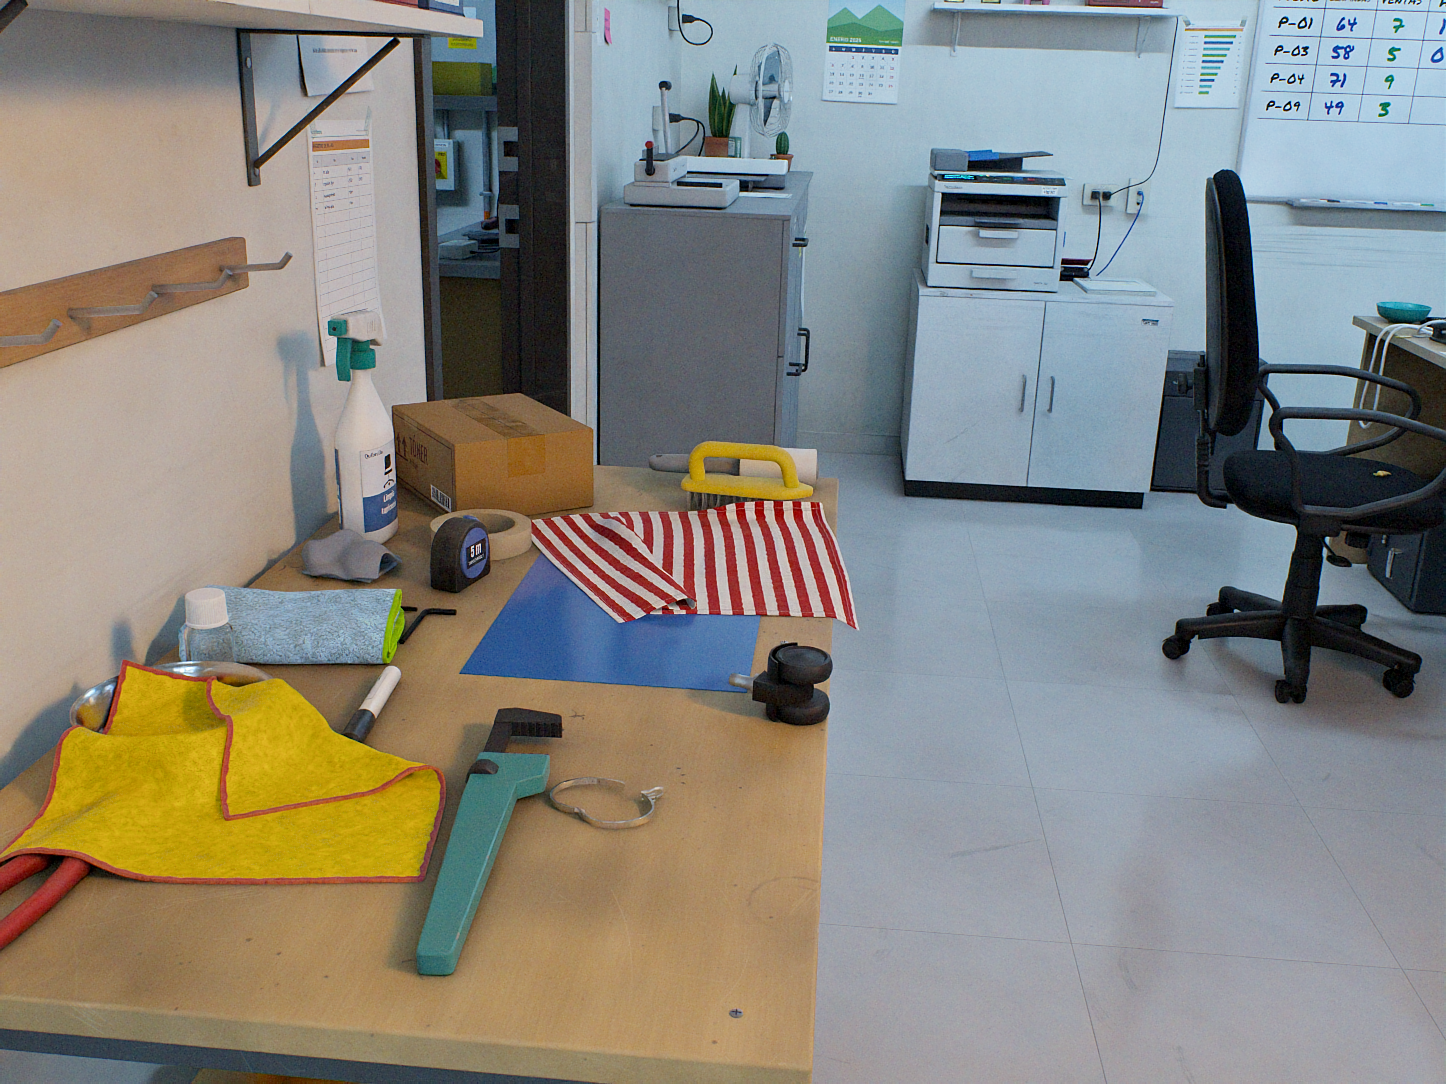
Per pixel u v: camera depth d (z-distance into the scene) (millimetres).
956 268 4364
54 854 898
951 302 4342
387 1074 794
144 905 860
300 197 1524
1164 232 4780
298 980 794
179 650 1207
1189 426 4662
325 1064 796
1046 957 2167
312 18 1033
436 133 4900
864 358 5014
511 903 875
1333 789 2728
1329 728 2994
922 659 3288
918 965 2137
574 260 3082
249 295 1408
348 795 990
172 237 1240
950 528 4280
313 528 1619
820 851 947
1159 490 4770
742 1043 754
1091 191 4721
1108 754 2843
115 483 1166
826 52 4695
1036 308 4324
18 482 1027
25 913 827
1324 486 3067
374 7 1103
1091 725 2972
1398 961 2185
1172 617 3606
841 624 3486
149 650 1242
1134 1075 1911
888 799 2635
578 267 3091
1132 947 2200
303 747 1039
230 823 952
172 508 1270
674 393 3325
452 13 1361
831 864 2408
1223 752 2868
